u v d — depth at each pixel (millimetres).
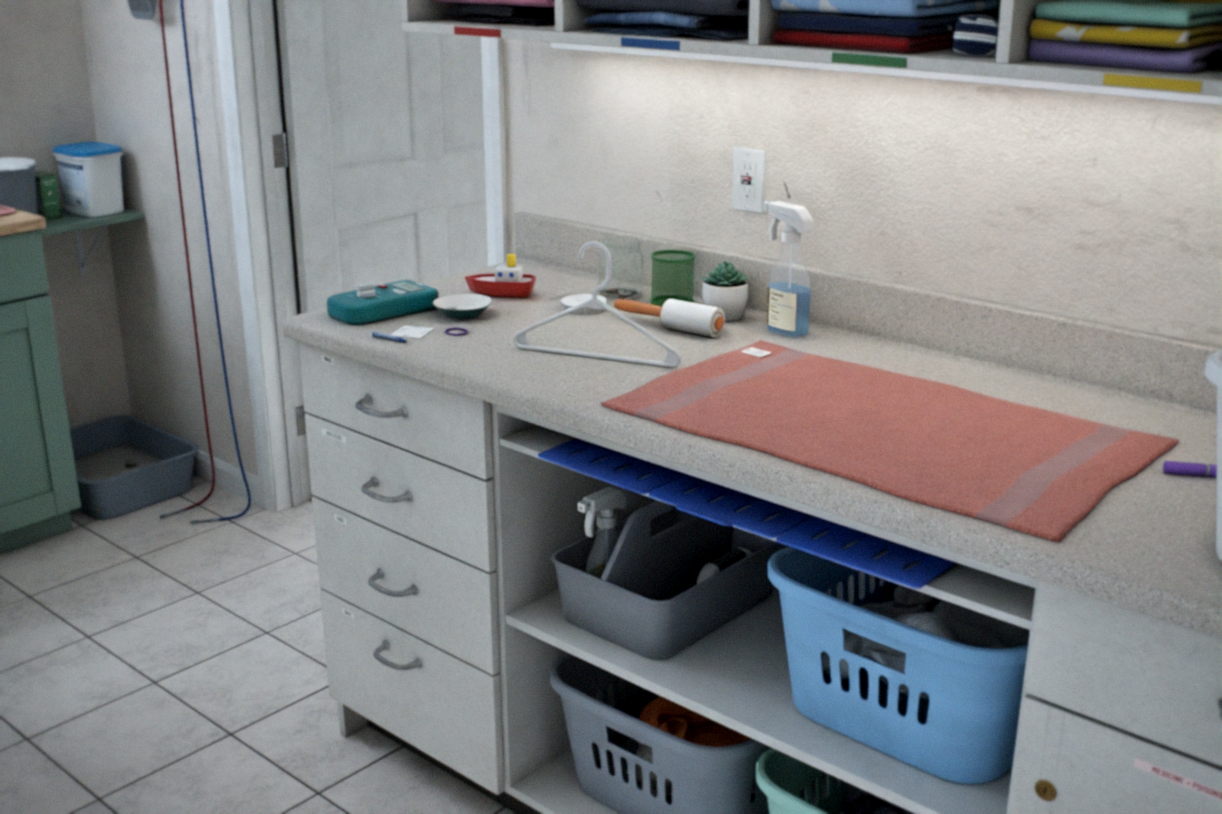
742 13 2016
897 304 2241
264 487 3800
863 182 2252
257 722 2801
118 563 3503
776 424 1894
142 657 3049
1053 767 1599
